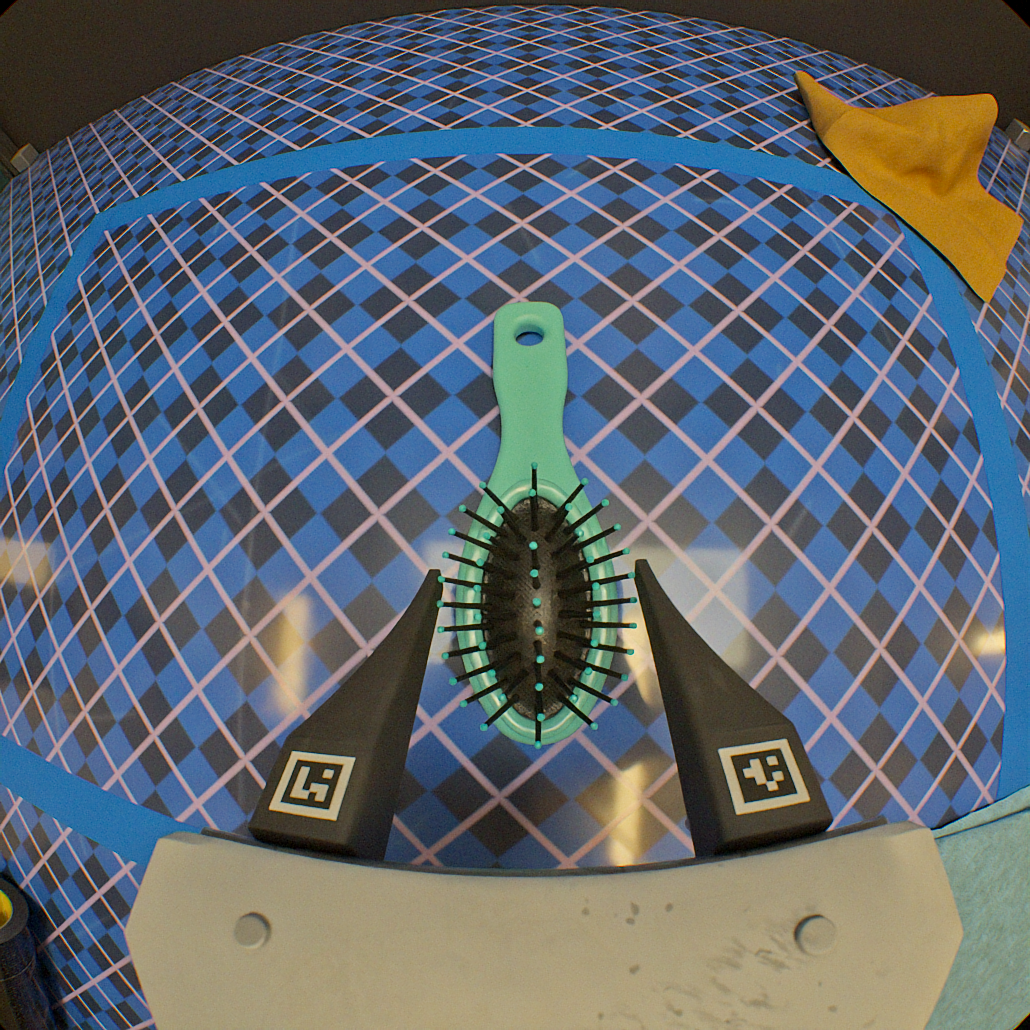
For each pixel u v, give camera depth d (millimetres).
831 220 209
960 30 181
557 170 222
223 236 228
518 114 240
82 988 121
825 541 167
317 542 178
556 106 241
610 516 174
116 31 233
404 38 288
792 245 204
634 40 271
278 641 169
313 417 191
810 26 261
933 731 144
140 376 206
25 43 183
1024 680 142
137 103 323
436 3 297
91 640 173
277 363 200
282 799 74
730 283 198
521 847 147
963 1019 88
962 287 197
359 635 169
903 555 163
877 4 204
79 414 205
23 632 175
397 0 290
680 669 98
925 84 267
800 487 173
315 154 242
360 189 228
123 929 136
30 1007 86
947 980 100
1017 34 140
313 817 71
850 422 178
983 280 191
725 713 85
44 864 143
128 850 147
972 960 100
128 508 188
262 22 287
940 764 139
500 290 202
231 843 60
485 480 180
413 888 54
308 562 176
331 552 177
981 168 234
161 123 292
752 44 274
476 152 230
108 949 131
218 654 169
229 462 189
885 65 269
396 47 283
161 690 166
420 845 149
